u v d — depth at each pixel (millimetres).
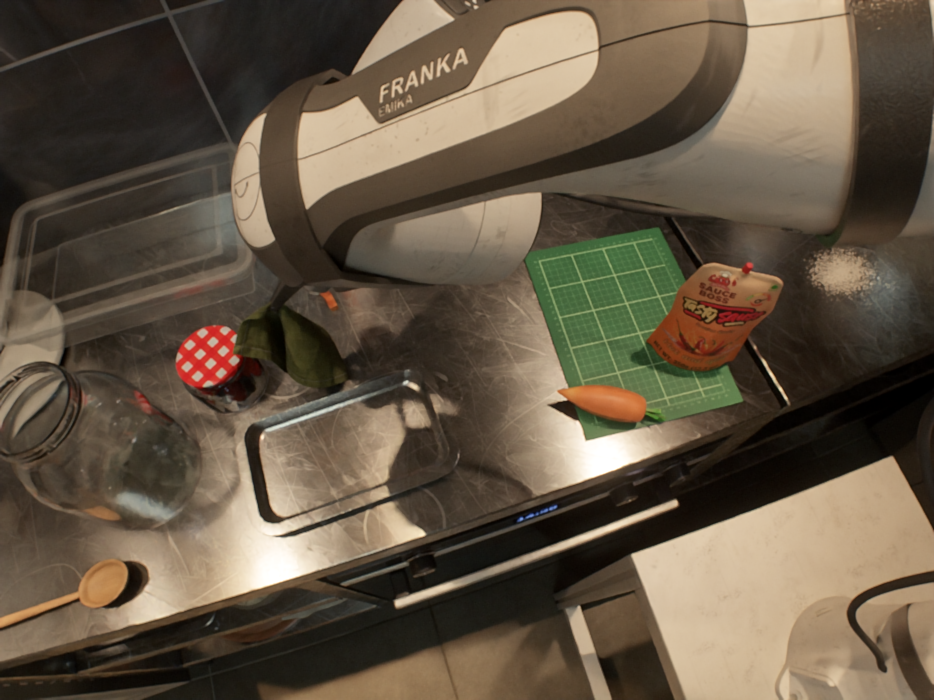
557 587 1406
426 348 751
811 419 1039
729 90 135
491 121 168
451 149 179
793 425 1034
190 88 673
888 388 1064
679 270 798
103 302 802
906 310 763
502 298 785
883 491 651
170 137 722
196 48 631
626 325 757
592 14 144
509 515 739
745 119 138
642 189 169
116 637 618
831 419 1396
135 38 593
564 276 797
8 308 752
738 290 580
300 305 788
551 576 1419
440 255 293
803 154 140
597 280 792
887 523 633
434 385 702
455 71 174
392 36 305
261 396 724
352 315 778
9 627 589
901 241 822
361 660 1335
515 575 1425
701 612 598
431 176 188
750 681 562
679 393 709
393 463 678
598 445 683
